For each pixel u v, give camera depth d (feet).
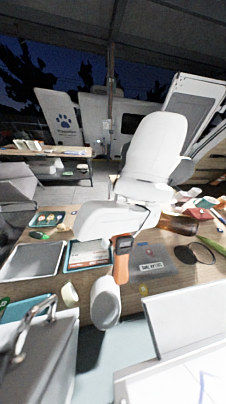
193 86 3.765
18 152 4.353
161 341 0.442
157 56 7.412
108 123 8.352
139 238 1.408
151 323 0.462
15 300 0.852
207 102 4.199
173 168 0.689
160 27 5.243
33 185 4.654
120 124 9.272
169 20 4.863
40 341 0.331
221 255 1.301
